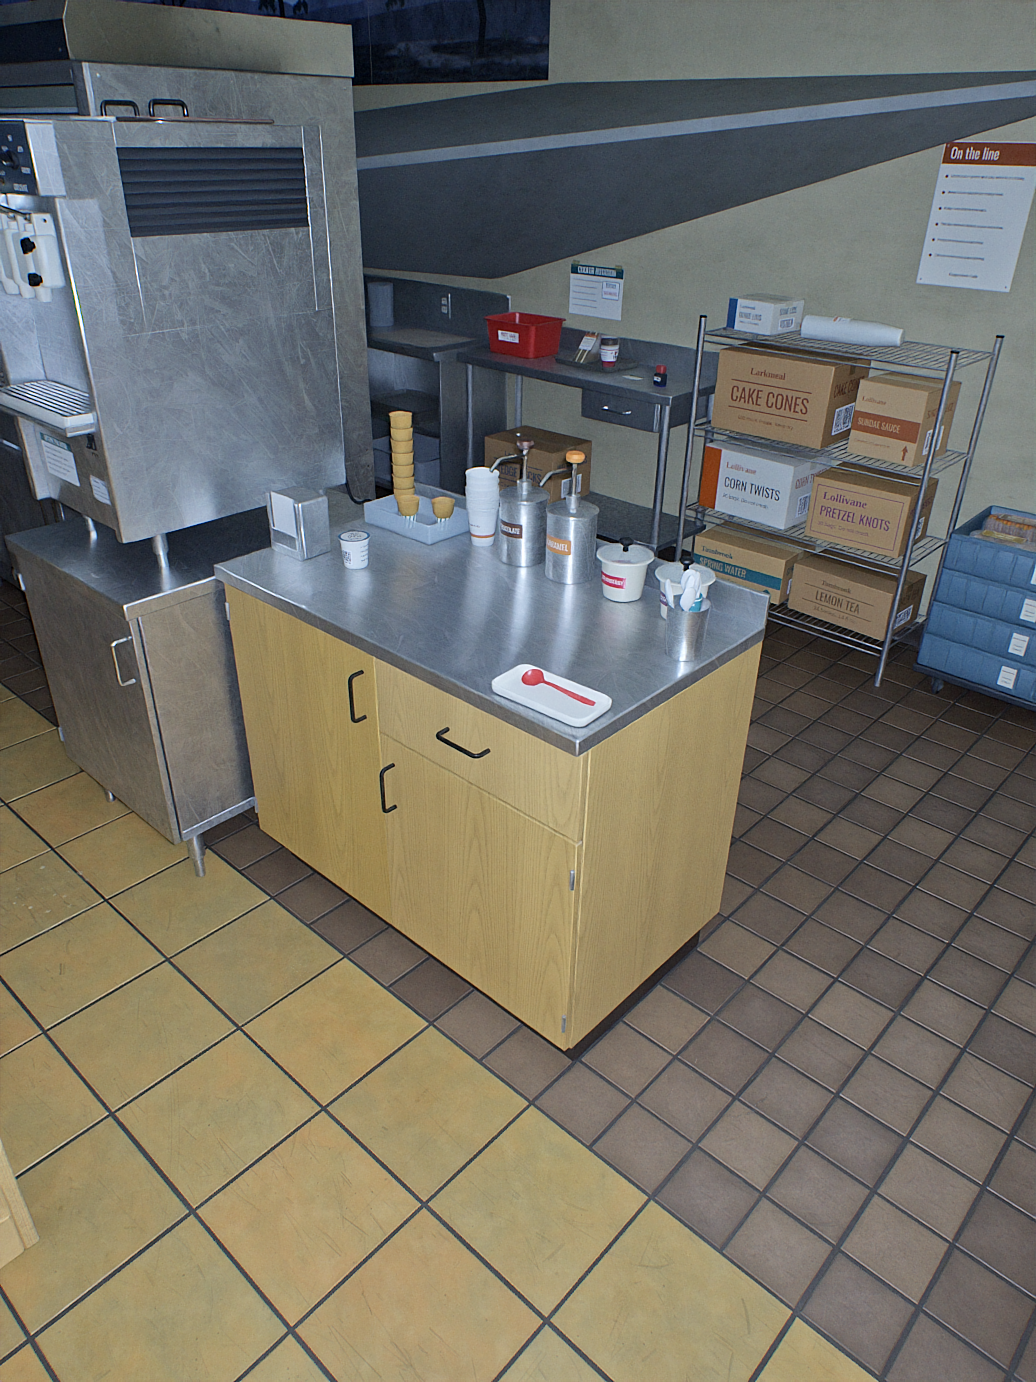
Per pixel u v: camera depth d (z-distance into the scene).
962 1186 1.907
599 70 3.986
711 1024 2.248
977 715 3.476
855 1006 2.300
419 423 4.881
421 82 4.622
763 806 2.984
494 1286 1.730
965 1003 2.313
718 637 1.968
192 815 2.520
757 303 3.569
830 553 3.896
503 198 3.849
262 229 2.179
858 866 2.747
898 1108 2.059
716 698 1.969
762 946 2.468
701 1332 1.668
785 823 2.912
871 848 2.816
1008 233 3.209
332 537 2.424
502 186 3.751
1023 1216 1.856
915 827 2.903
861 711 3.490
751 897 2.626
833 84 3.277
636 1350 1.641
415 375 5.338
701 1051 2.181
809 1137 1.997
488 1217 1.840
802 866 2.741
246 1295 1.711
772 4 3.450
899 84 3.131
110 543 2.477
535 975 2.001
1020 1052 2.190
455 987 2.334
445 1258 1.772
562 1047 2.030
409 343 4.674
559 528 2.132
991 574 3.224
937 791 3.066
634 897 2.014
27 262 1.986
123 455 2.127
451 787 1.962
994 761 3.219
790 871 2.722
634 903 2.025
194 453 2.251
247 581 2.184
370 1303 1.702
